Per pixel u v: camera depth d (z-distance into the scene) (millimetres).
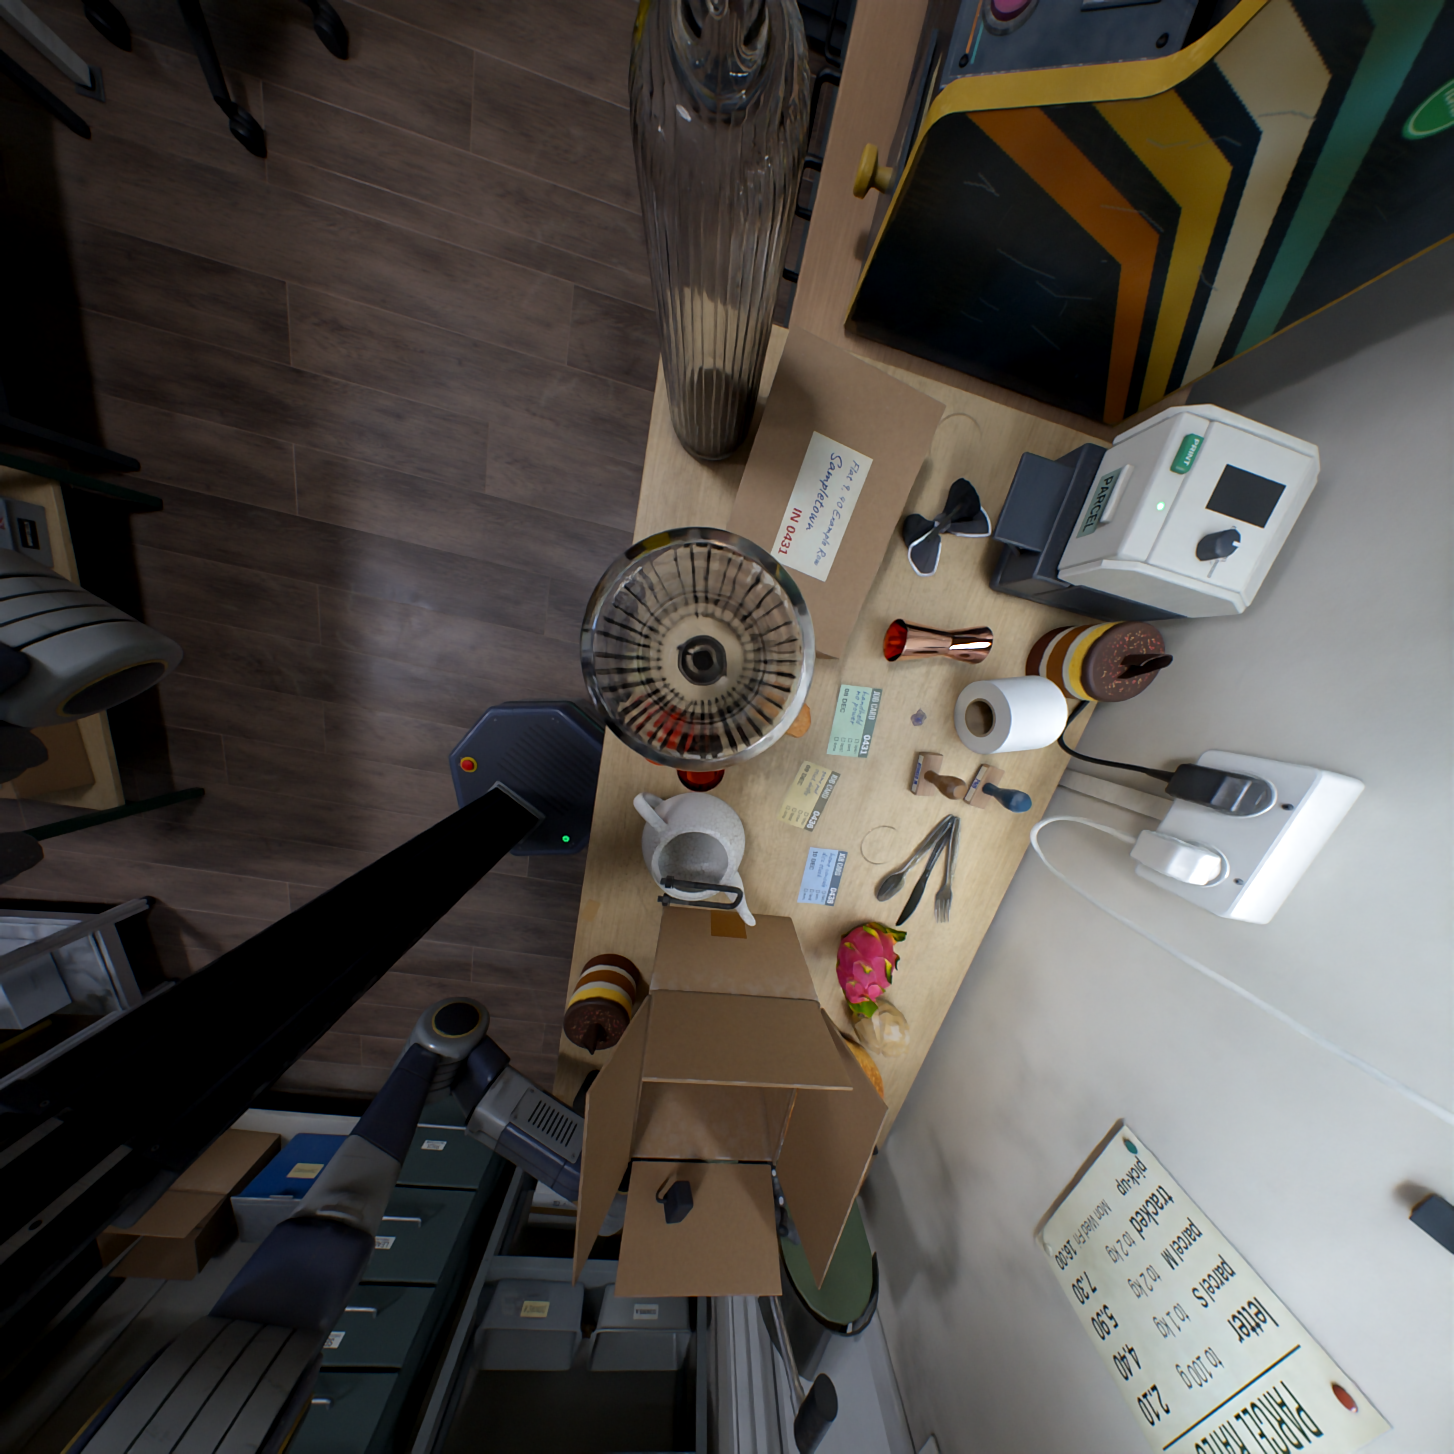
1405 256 239
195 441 1004
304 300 939
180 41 808
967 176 252
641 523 371
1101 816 440
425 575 1125
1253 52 184
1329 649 301
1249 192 229
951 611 412
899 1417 528
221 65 821
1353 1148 251
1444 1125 225
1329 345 333
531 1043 1650
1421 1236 225
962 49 221
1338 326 330
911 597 405
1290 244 247
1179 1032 343
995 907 527
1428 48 172
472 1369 1288
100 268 900
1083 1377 359
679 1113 482
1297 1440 248
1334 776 271
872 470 316
